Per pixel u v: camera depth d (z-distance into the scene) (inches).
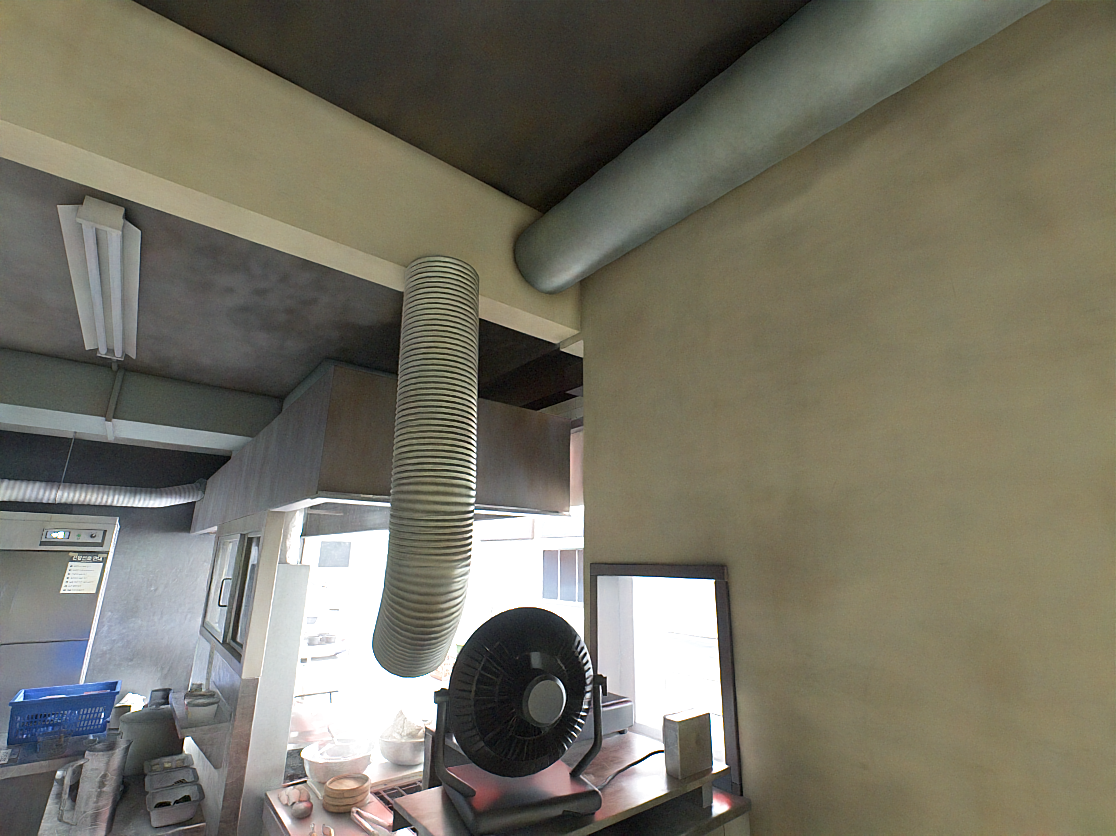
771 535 40.12
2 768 82.30
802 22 33.98
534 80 46.02
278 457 79.08
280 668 87.09
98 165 37.08
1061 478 27.89
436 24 41.20
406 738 95.98
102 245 58.00
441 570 42.13
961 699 29.46
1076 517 27.16
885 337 36.25
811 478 38.51
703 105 39.74
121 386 100.05
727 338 46.67
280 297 72.35
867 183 39.21
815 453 38.62
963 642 29.87
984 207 32.96
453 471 43.44
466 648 31.53
